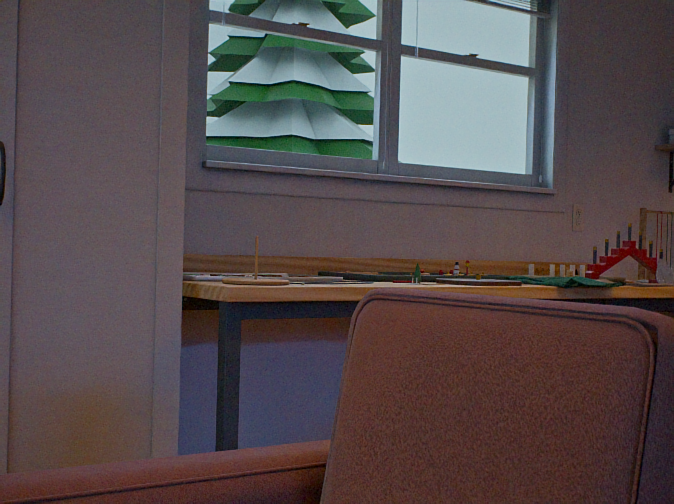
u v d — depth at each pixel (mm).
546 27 3989
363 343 1296
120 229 2332
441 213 3616
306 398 3296
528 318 1082
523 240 3860
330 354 3347
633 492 934
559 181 3958
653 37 4284
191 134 3024
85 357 2290
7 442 2191
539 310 1081
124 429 2349
